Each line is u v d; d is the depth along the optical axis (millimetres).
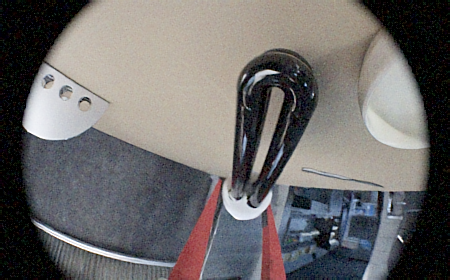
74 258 657
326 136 119
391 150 84
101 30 51
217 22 51
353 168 164
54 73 86
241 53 67
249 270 1148
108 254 497
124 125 309
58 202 395
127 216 633
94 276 691
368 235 3241
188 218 827
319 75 62
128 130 354
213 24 52
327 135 116
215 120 162
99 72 102
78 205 476
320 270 2807
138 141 500
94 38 57
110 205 581
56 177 407
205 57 76
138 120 238
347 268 2652
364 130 84
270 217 113
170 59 82
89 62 85
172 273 56
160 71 96
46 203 342
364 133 88
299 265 3044
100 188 563
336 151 138
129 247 600
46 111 91
